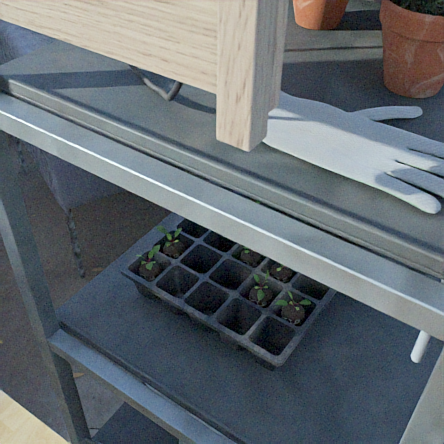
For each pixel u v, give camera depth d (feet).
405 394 2.592
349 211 1.451
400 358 2.745
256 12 1.087
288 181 1.548
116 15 1.431
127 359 2.721
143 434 3.877
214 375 2.658
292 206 1.437
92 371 2.688
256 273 2.927
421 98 1.925
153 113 1.824
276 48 1.212
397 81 1.904
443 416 1.385
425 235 1.383
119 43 1.481
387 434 2.440
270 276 2.991
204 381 2.632
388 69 1.912
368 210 1.455
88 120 1.755
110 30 1.474
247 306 2.780
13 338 5.121
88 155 1.685
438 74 1.843
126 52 1.484
